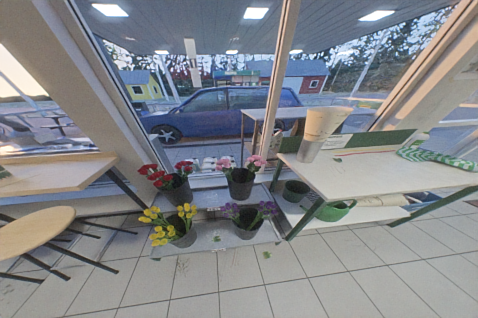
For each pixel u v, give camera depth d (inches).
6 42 18.59
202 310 30.04
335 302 30.60
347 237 43.72
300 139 36.19
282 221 49.61
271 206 30.89
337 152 38.41
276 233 40.33
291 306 30.23
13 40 18.54
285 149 38.17
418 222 47.80
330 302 30.62
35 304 31.62
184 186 34.56
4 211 44.25
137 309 30.45
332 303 30.47
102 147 31.78
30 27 17.91
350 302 30.54
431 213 50.98
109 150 32.57
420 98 32.70
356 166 31.48
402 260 37.58
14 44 18.81
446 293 31.43
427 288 32.29
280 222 49.27
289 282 33.97
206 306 30.58
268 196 42.41
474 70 28.25
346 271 35.68
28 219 27.85
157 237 26.61
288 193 44.18
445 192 60.63
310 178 27.79
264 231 41.61
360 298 31.07
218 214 53.18
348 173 29.03
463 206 53.49
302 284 33.56
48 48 19.45
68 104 24.72
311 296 31.59
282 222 49.24
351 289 32.49
